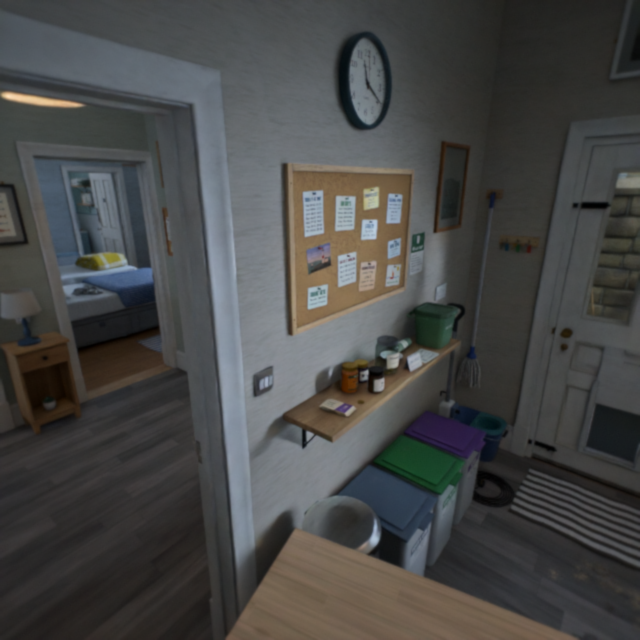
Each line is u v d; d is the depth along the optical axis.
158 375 4.149
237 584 1.504
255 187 1.213
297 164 1.304
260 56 1.139
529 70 2.350
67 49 0.783
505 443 2.974
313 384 1.648
